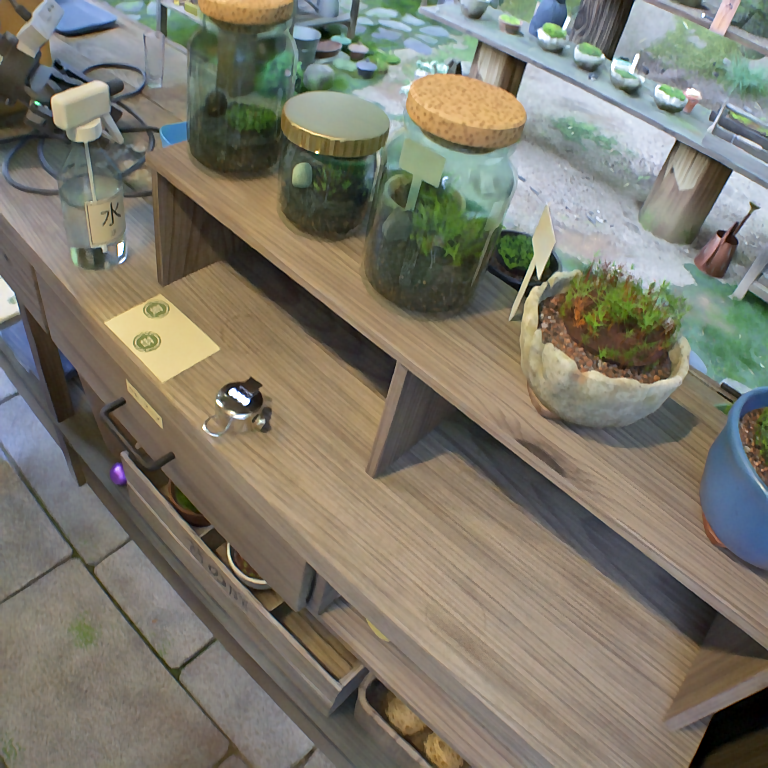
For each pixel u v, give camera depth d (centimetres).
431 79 43.0
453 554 55.0
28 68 65.6
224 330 69.2
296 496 56.4
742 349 224.0
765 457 36.4
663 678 49.4
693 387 76.5
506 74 287.4
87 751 102.9
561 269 62.7
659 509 41.1
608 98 245.4
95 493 139.4
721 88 399.8
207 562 95.4
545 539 57.6
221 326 69.6
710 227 288.4
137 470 100.9
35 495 138.5
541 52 268.5
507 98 43.1
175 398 61.5
